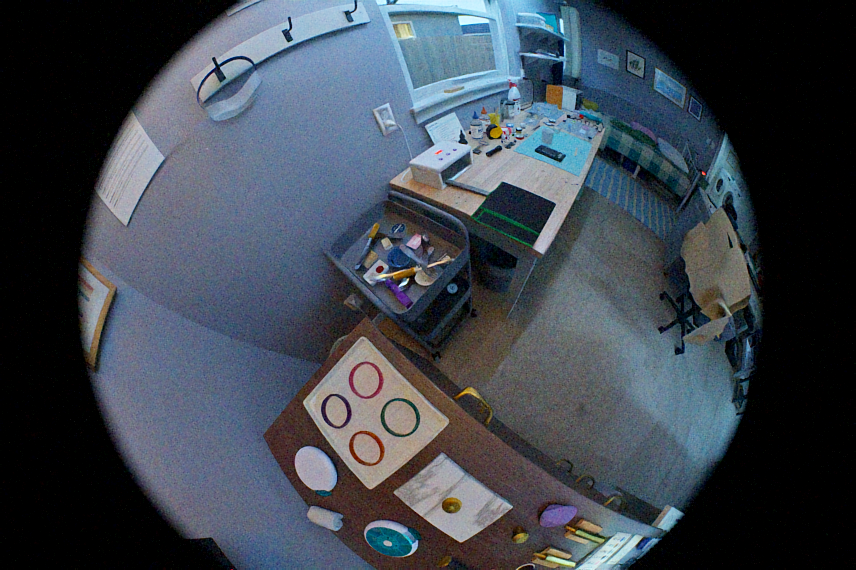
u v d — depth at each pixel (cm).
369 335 42.5
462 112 76.0
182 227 28.0
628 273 102.9
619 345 88.0
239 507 12.8
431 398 34.3
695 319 41.8
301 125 39.7
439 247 68.3
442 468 26.6
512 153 68.6
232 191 36.4
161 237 22.7
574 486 27.0
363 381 38.0
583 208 135.0
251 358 60.5
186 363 29.1
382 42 31.7
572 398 86.1
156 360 18.5
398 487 27.0
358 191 69.7
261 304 63.3
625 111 106.9
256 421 39.8
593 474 58.8
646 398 65.7
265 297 63.4
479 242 143.4
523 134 75.1
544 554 10.9
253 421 38.7
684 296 75.2
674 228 77.9
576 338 99.5
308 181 53.3
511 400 96.1
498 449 27.4
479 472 26.2
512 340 110.1
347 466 30.8
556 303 111.7
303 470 28.8
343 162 57.9
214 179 30.0
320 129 44.6
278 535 13.0
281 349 81.8
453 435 30.4
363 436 33.0
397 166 74.7
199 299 41.1
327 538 20.1
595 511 13.5
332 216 68.1
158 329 23.6
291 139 40.6
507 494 22.7
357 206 73.6
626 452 55.8
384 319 135.0
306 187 54.1
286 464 32.2
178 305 34.4
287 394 63.4
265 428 40.6
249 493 18.2
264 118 30.4
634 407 67.5
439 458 27.6
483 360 109.6
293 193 52.0
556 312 109.5
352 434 33.5
